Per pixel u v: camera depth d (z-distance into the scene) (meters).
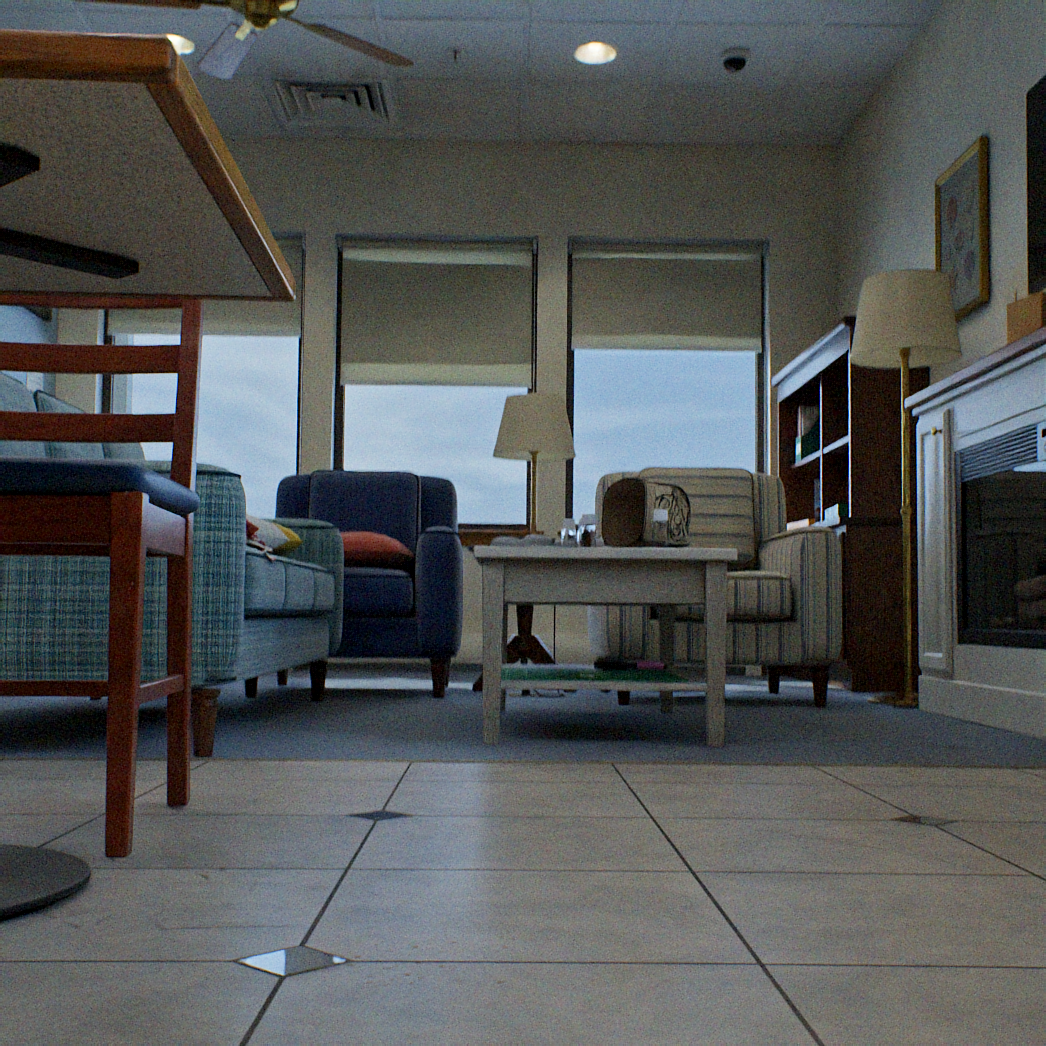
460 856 1.597
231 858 1.572
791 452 6.614
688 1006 0.997
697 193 6.782
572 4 5.263
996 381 3.622
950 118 5.094
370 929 1.226
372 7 5.311
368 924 1.246
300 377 6.795
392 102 6.289
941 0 5.222
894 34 5.515
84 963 1.104
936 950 1.175
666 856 1.612
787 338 6.740
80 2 5.307
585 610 6.631
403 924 1.247
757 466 6.805
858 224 6.383
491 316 6.806
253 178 6.748
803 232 6.778
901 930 1.248
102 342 6.771
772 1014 0.980
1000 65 4.593
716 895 1.391
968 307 4.770
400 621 4.526
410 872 1.496
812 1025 0.955
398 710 3.968
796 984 1.060
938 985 1.064
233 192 1.321
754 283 6.840
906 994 1.037
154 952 1.140
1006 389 3.534
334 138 6.768
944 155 5.155
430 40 5.605
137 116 1.126
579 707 4.173
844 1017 0.975
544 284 6.737
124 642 1.562
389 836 1.734
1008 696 3.482
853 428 5.264
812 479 6.607
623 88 6.089
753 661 4.285
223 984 1.044
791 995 1.029
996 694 3.565
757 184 6.790
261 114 6.457
